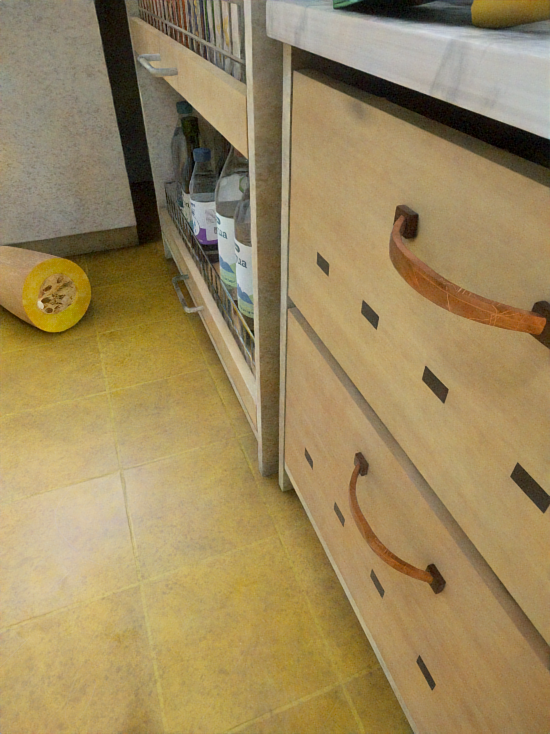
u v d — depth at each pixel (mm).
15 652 593
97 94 1105
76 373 983
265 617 623
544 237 205
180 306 1167
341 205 367
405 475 370
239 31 486
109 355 1027
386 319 343
